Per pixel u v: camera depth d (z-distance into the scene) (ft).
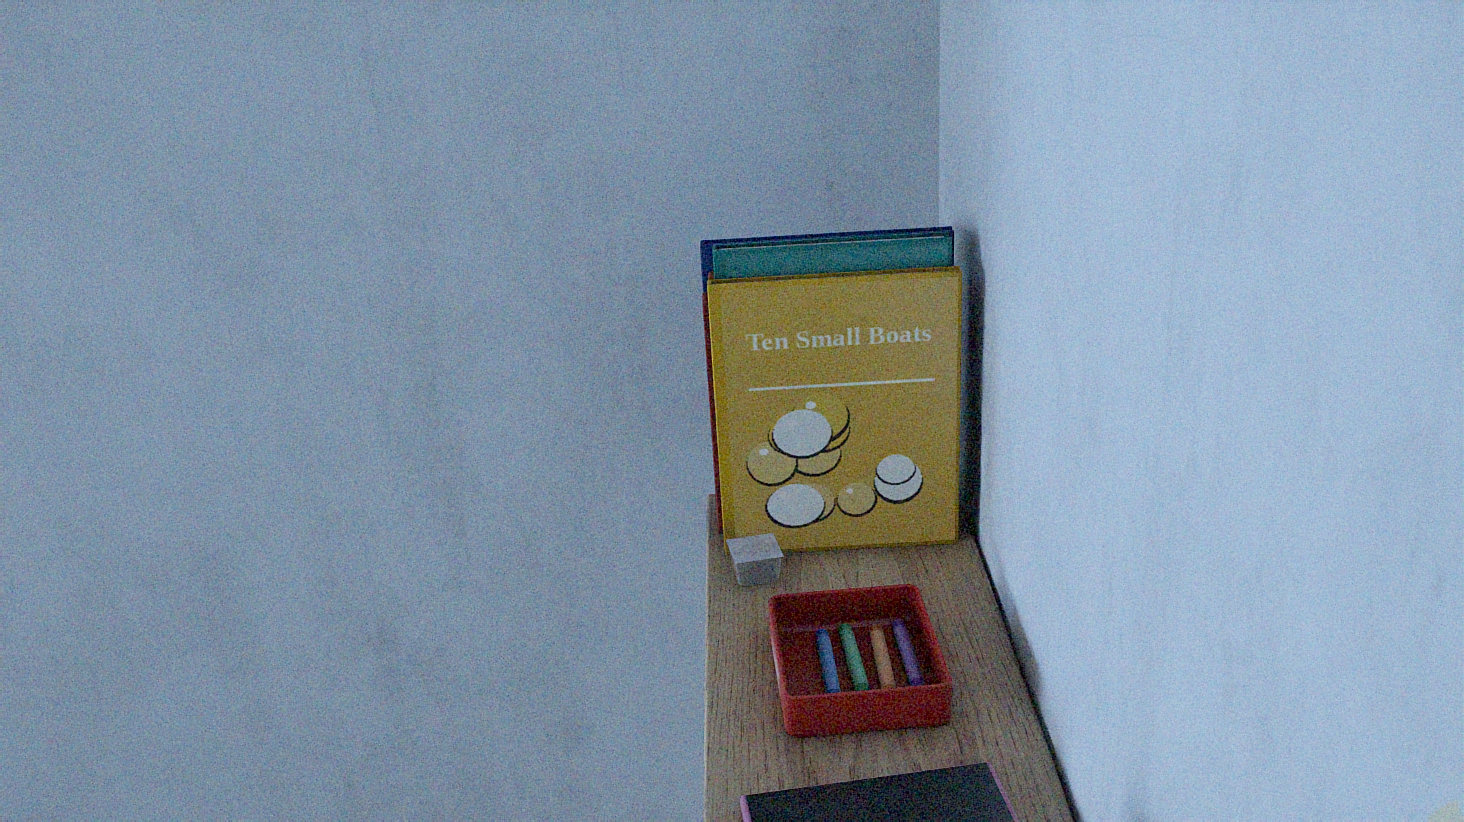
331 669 4.371
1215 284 1.599
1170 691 1.863
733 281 3.131
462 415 4.005
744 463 3.283
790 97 3.632
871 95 3.632
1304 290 1.344
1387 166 1.154
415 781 4.561
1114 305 2.042
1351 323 1.242
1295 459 1.390
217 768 4.532
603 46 3.571
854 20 3.550
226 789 4.569
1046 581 2.633
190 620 4.289
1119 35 1.930
